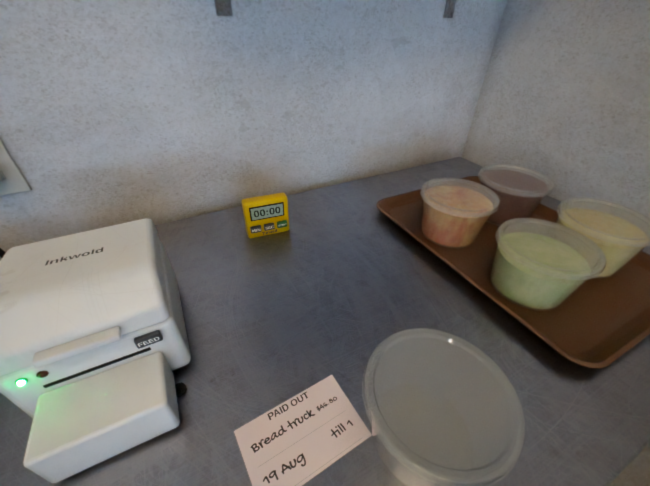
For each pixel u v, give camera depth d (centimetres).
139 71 45.5
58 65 41.3
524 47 67.5
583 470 26.7
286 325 38.7
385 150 75.4
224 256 49.5
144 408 25.7
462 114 80.7
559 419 30.1
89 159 48.6
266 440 28.3
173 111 50.3
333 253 50.4
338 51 57.2
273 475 26.2
